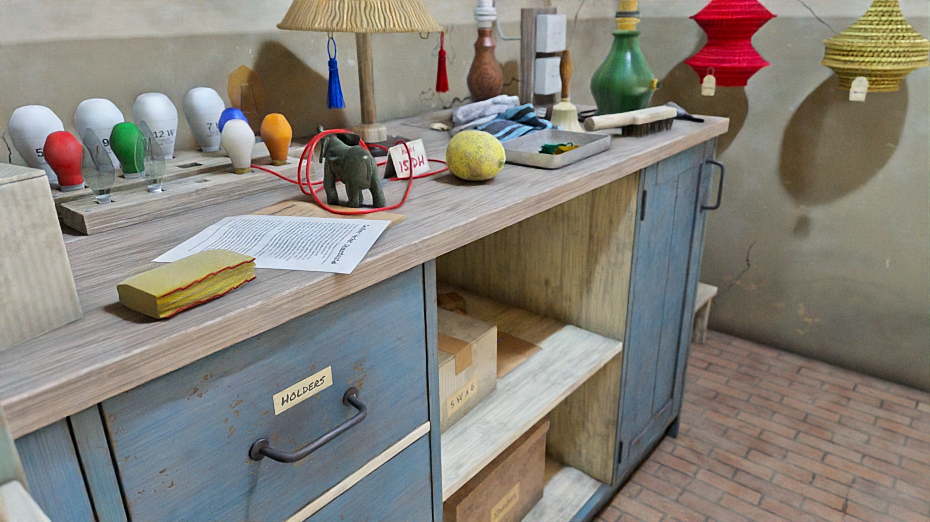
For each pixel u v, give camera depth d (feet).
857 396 6.175
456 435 3.281
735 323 7.258
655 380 4.896
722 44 5.757
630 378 4.399
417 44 4.836
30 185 1.558
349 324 2.178
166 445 1.740
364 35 3.515
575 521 4.289
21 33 2.906
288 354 2.000
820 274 6.525
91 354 1.547
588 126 3.704
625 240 3.943
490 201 2.722
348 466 2.339
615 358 4.249
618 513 4.793
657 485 5.067
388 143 3.690
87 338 1.623
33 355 1.546
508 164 3.360
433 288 2.488
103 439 1.598
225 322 1.740
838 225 6.287
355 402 2.208
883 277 6.166
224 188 2.754
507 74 5.787
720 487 5.037
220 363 1.815
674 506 4.853
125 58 3.270
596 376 4.395
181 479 1.801
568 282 4.316
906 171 5.800
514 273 4.601
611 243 4.013
